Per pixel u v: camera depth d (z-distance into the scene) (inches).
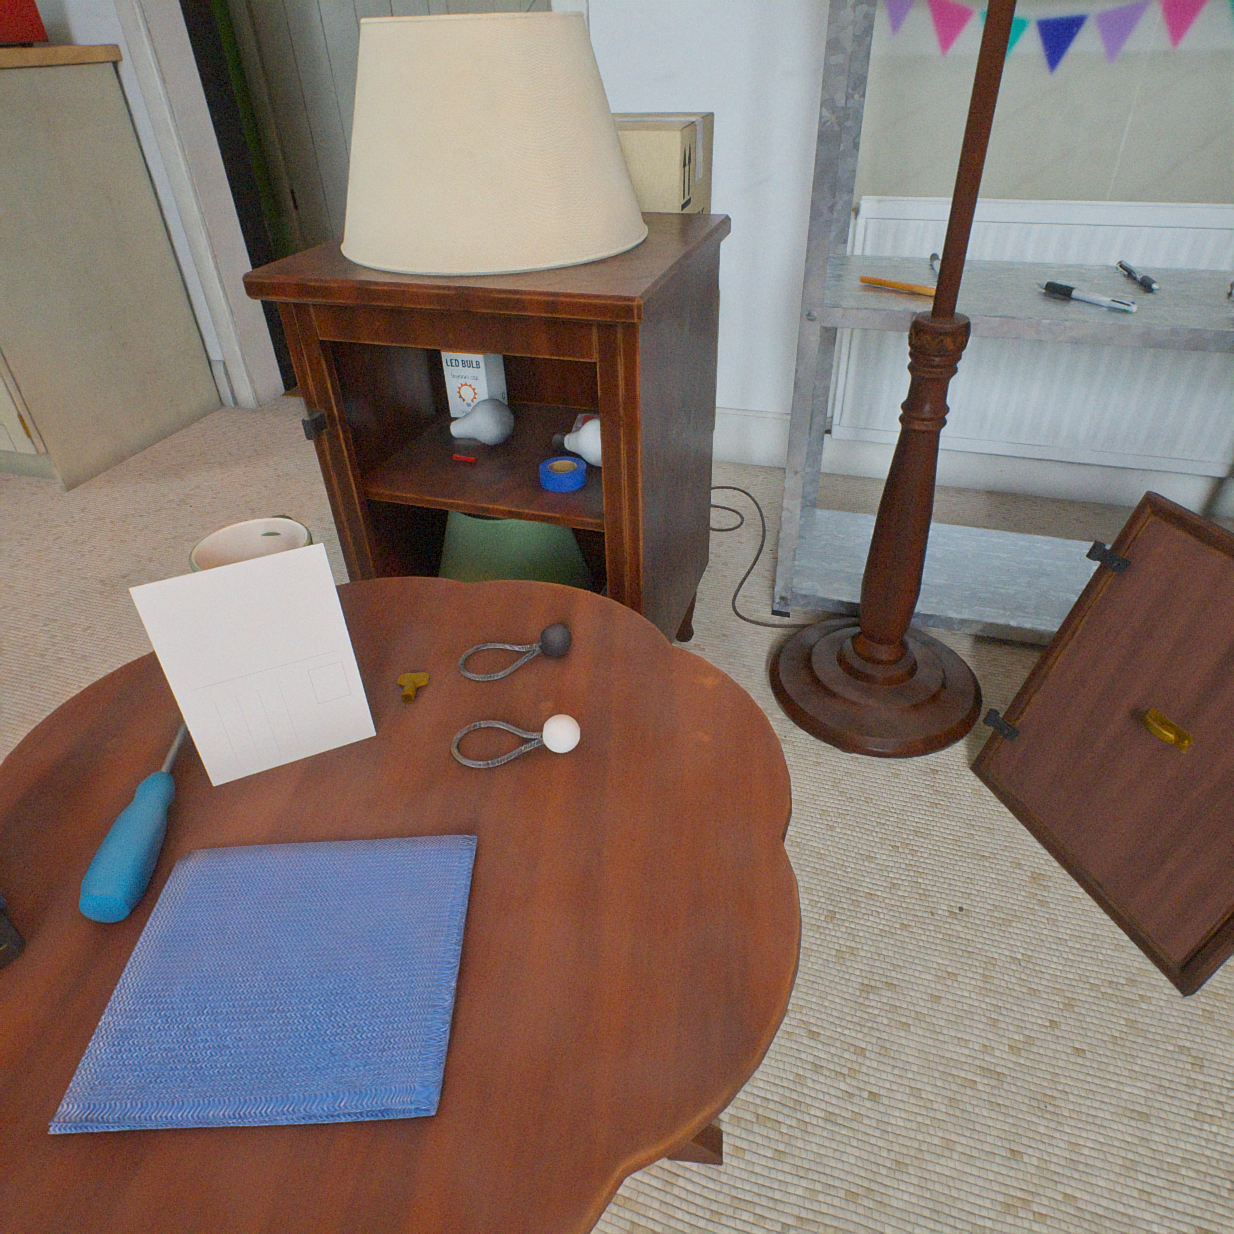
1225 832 31.73
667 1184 27.98
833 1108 29.77
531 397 47.34
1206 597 32.94
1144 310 40.57
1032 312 40.83
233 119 77.67
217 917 17.69
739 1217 27.15
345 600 27.66
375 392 39.94
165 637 18.76
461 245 30.61
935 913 36.05
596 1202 13.28
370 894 17.98
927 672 45.50
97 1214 13.44
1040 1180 27.76
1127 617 35.77
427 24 28.47
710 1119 14.42
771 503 66.62
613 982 16.42
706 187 46.40
